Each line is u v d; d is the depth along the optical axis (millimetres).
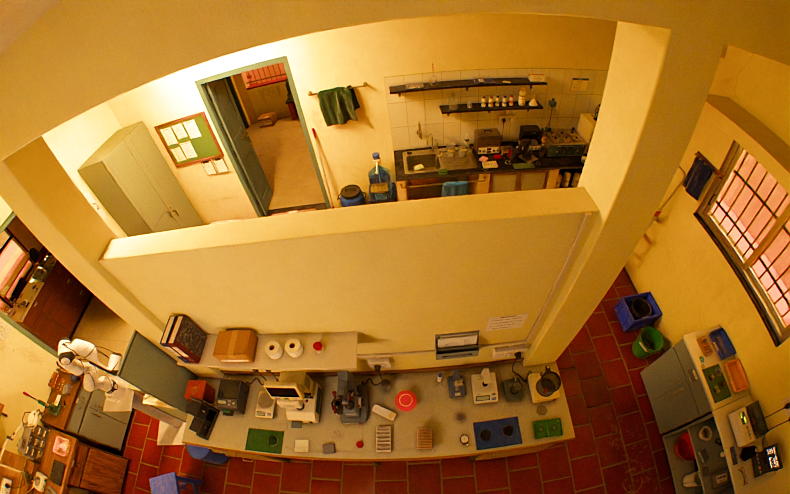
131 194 3074
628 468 1830
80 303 3797
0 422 1468
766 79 993
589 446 2050
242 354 1495
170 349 1461
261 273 1263
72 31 499
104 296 1385
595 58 2707
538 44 2698
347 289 1333
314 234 1107
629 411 2136
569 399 2356
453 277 1265
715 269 1760
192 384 1979
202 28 557
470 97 3199
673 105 624
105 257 1237
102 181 2830
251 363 1552
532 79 2859
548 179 3270
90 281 1287
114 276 1321
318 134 3589
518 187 3378
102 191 2932
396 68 3006
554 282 1295
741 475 970
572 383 2442
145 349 1733
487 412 1761
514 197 1086
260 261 1207
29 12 362
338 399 1544
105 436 2282
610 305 2852
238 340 1547
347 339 1579
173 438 2568
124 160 2960
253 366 1539
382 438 1740
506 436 1637
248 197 4284
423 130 3527
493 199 1094
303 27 574
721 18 414
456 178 4022
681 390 1704
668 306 2361
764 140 1008
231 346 1527
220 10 533
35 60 524
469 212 1067
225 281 1312
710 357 1566
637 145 734
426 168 3686
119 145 2876
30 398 1851
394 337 1656
